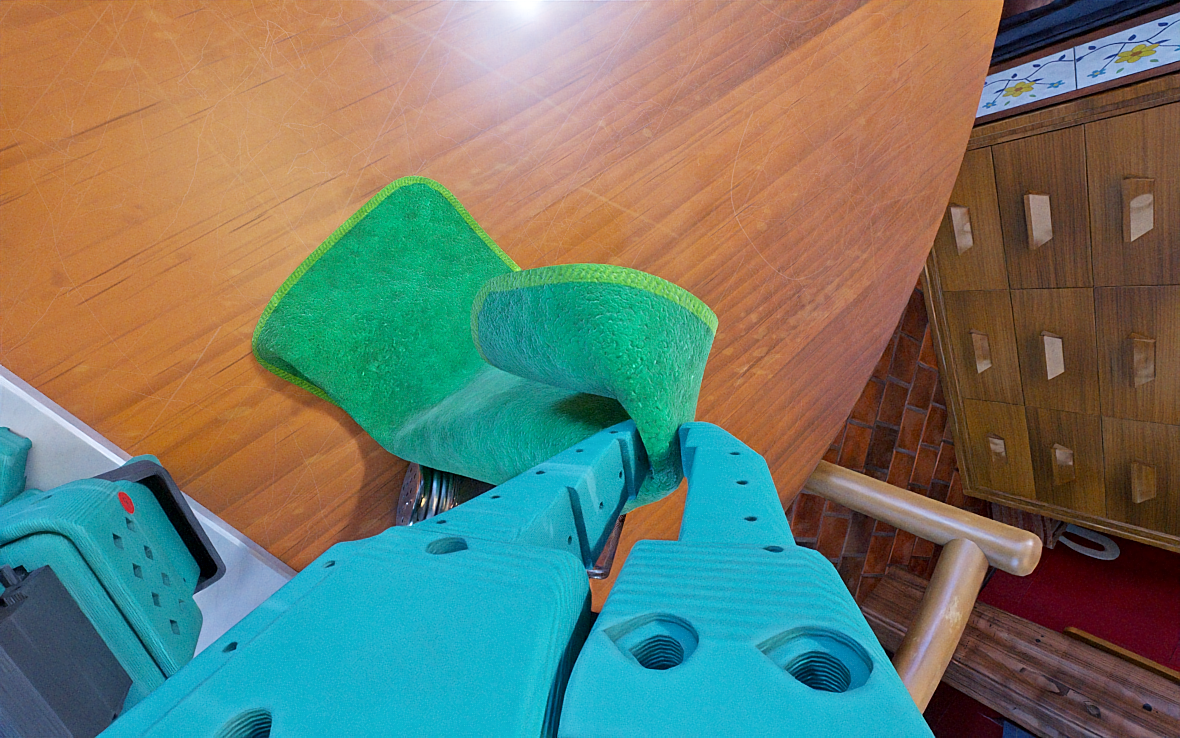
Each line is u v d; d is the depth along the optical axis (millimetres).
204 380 202
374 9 212
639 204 288
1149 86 1125
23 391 170
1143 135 1183
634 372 99
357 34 210
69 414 182
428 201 231
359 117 215
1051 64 1218
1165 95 1123
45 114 170
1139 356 1406
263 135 200
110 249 183
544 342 110
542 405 160
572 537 85
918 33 385
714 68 299
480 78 236
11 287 172
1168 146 1163
